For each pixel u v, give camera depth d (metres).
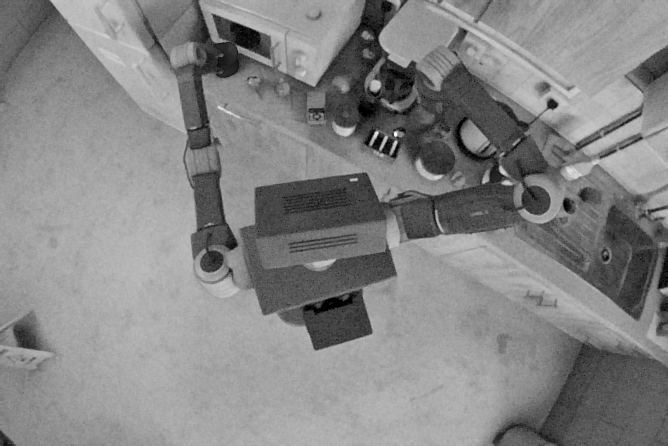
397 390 2.086
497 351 2.148
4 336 1.957
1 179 2.118
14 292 2.013
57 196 2.132
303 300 0.782
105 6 0.910
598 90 0.724
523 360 2.146
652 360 1.459
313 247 0.572
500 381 2.120
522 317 2.186
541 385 2.126
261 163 2.234
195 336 2.070
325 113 1.322
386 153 1.326
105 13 0.963
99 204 2.143
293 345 2.096
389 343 2.125
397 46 1.035
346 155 1.321
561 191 0.624
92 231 2.116
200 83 0.966
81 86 2.251
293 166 1.880
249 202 2.198
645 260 1.390
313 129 1.328
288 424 2.023
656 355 1.279
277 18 1.095
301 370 2.077
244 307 2.111
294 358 2.085
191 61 0.914
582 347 2.165
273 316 2.113
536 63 1.136
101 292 2.067
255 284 0.782
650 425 1.209
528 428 2.078
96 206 2.140
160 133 2.229
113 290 2.074
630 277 1.451
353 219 0.561
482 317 2.174
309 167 1.752
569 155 1.379
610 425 1.497
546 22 0.653
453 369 2.120
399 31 1.044
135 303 2.073
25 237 2.075
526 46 0.759
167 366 2.031
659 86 0.755
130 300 2.074
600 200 1.331
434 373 2.111
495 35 1.136
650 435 1.167
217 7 1.096
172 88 1.457
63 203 2.128
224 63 1.334
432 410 2.076
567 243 1.329
